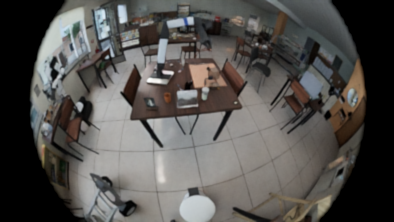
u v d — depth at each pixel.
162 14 4.040
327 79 1.953
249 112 1.657
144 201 0.695
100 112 1.387
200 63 1.065
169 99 0.678
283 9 1.993
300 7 1.042
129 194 0.704
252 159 1.129
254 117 1.592
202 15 4.713
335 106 1.238
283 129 1.440
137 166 0.971
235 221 0.577
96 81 1.996
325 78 2.045
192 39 1.805
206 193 0.856
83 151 0.835
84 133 1.015
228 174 1.011
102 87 1.838
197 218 0.419
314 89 0.901
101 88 1.813
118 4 2.064
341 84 1.193
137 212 0.564
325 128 1.397
